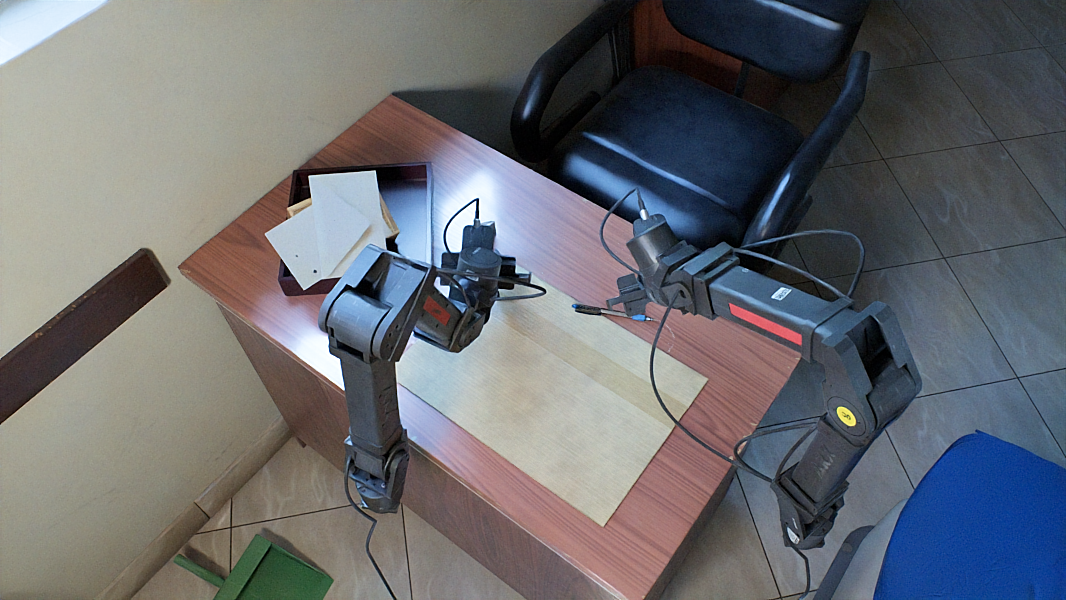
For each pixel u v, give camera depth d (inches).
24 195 45.30
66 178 46.95
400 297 35.89
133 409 61.12
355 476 44.65
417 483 59.29
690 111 76.70
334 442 68.35
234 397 70.81
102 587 68.68
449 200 59.81
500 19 75.49
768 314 35.37
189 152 53.43
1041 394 82.30
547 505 46.28
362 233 53.21
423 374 51.16
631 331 52.94
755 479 77.67
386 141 63.49
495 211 59.11
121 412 60.22
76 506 61.18
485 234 48.52
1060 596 51.30
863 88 68.21
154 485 67.69
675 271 39.85
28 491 56.44
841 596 64.51
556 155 74.75
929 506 55.74
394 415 41.23
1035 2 119.78
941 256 92.70
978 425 80.45
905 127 104.91
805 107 107.37
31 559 59.98
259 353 62.91
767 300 35.76
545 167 98.28
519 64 82.31
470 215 58.93
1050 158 101.32
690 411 49.54
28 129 43.59
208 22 49.63
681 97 77.78
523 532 50.20
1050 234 94.28
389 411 40.44
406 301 35.78
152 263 54.62
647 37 92.54
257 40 53.44
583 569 44.57
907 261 92.38
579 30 73.26
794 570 72.64
